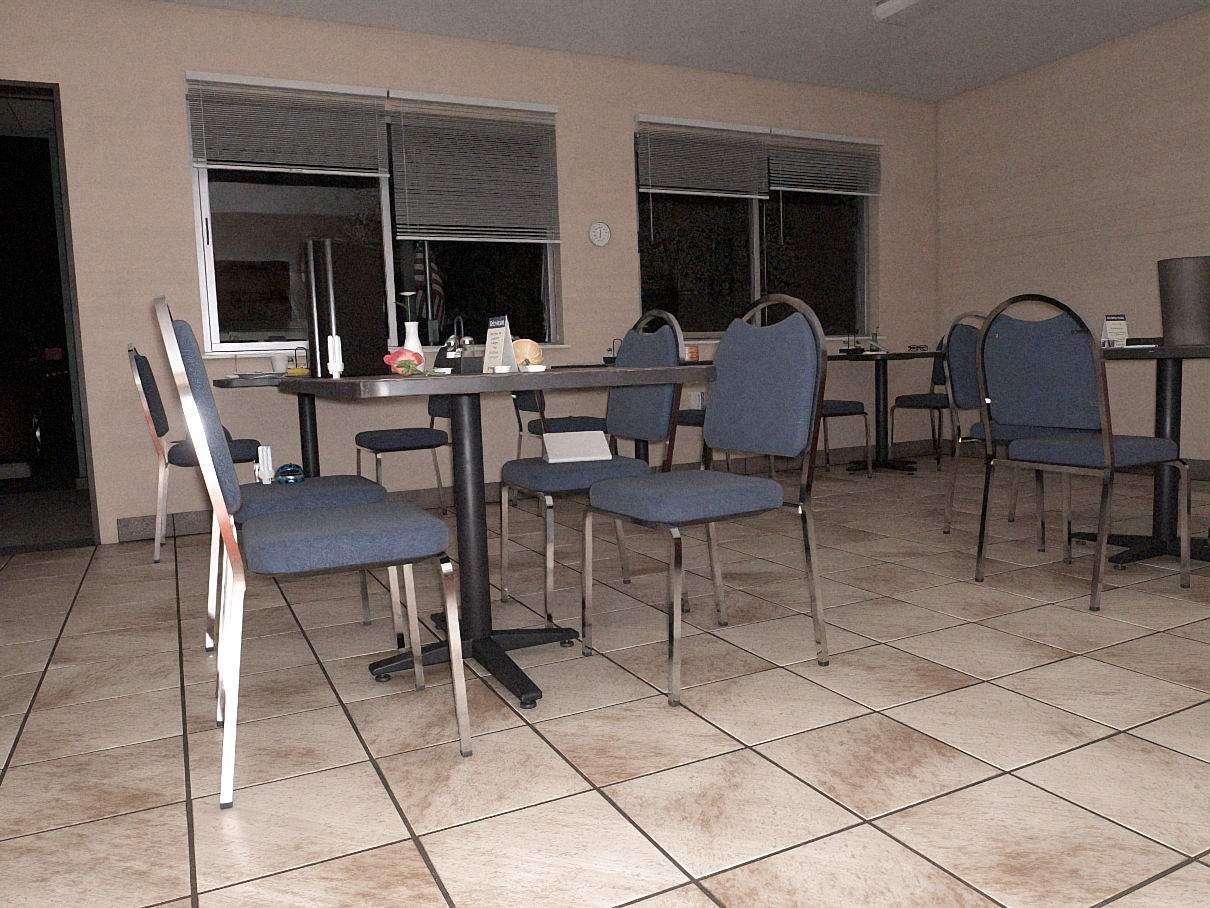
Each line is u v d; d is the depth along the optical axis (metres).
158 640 2.594
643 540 3.790
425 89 4.647
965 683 2.034
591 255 5.145
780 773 1.632
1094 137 5.208
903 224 6.185
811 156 5.917
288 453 4.484
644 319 2.860
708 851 1.381
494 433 4.966
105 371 4.093
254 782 1.668
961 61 5.370
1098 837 1.371
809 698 1.983
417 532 1.700
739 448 2.304
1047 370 2.631
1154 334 4.987
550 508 2.481
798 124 5.723
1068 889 1.242
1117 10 4.599
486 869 1.354
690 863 1.350
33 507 5.443
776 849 1.379
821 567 3.194
